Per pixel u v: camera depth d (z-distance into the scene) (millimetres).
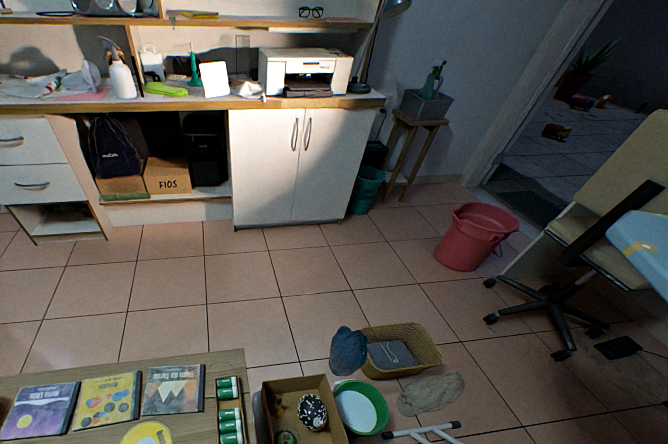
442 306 1486
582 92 4440
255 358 1259
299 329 1369
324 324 1391
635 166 884
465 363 1266
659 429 1095
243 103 1279
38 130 1262
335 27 1333
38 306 1426
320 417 812
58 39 1404
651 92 3757
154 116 1695
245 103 1280
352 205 2002
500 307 1490
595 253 1043
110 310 1419
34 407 606
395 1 1090
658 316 1369
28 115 1214
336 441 815
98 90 1317
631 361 1292
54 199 1514
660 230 424
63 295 1478
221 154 1727
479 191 2306
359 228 1933
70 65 1485
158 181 1705
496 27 1627
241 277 1595
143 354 1260
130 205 1783
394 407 1129
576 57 4467
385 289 1559
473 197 2246
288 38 1527
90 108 1212
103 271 1604
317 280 1592
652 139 842
